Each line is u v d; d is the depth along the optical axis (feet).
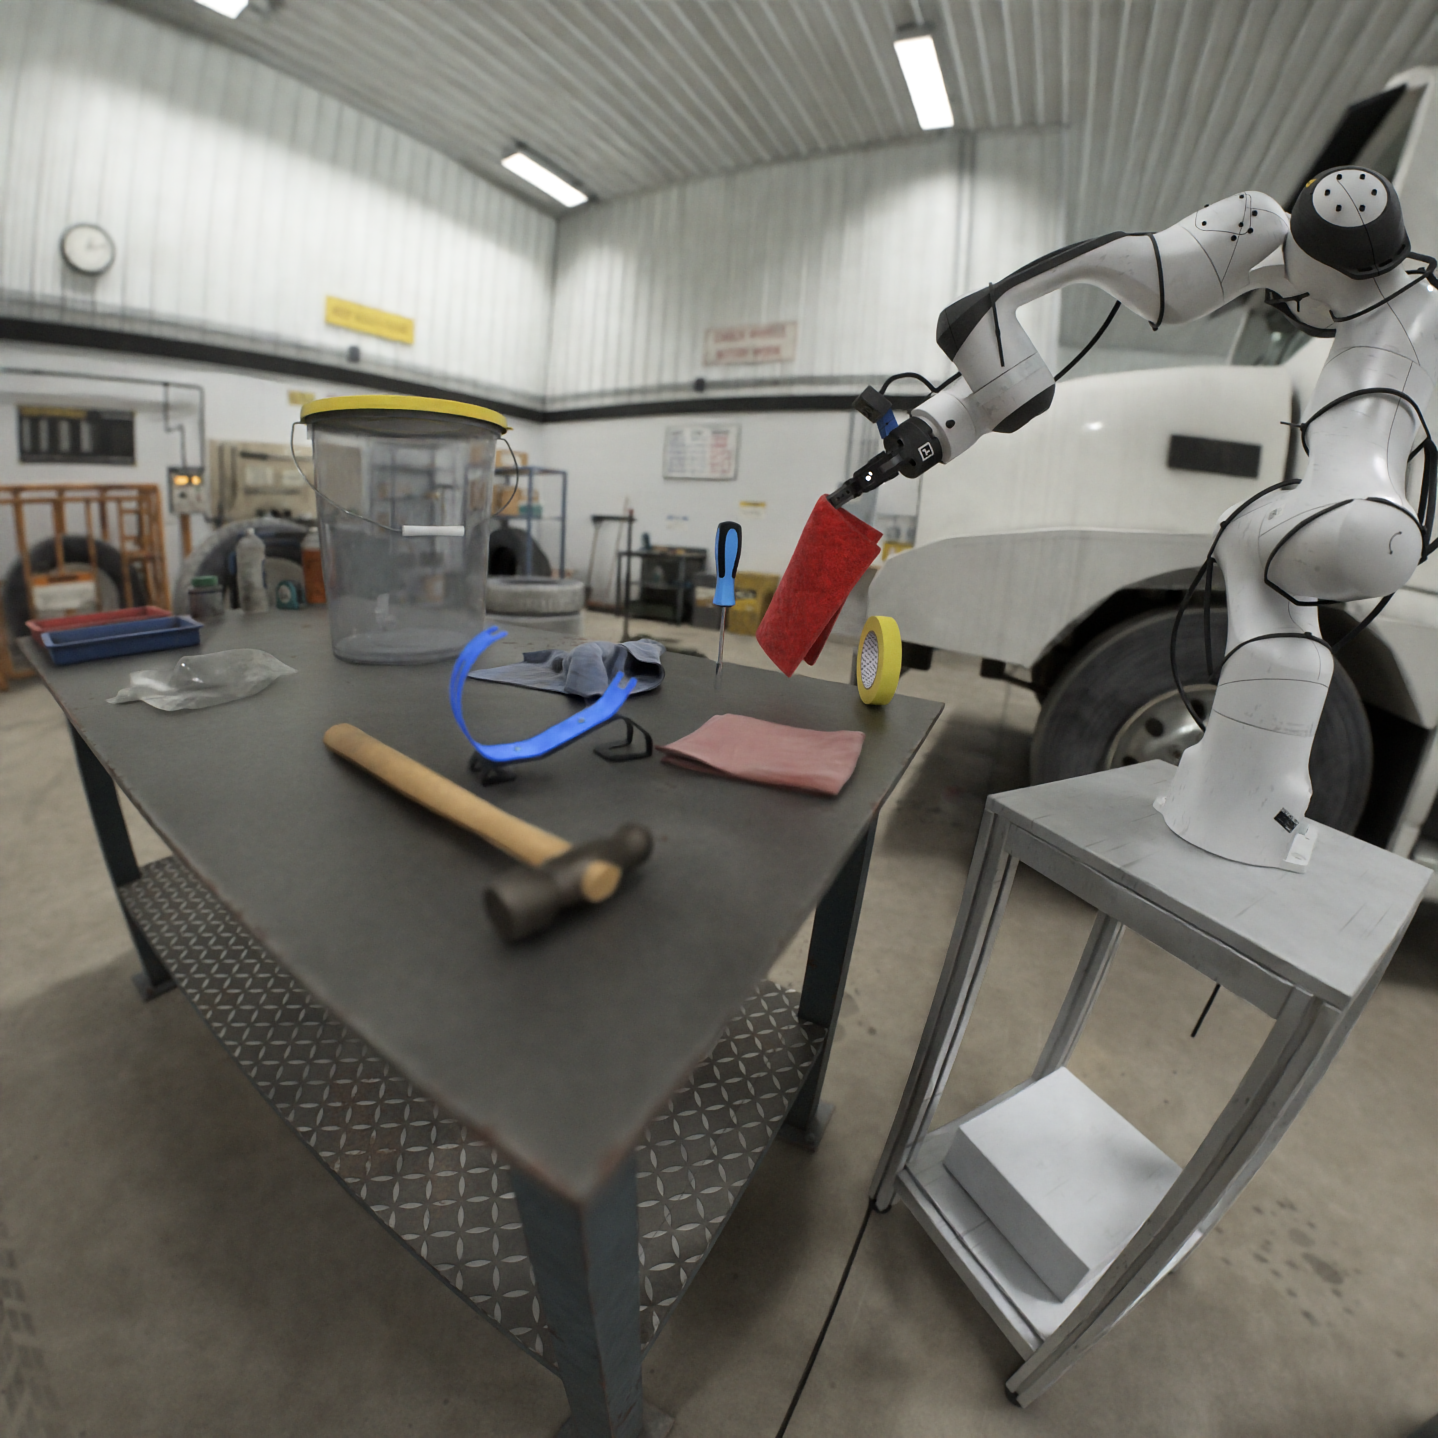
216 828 1.161
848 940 2.895
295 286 14.965
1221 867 1.654
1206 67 10.127
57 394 10.395
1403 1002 4.050
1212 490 5.706
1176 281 1.668
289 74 12.180
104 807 3.207
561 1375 1.394
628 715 2.244
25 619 9.946
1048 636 5.342
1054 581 5.210
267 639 3.133
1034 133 14.531
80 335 10.403
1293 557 1.455
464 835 1.287
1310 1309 1.918
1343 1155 2.751
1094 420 6.276
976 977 2.318
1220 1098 3.393
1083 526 6.597
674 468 23.331
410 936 0.937
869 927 5.533
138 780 1.313
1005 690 16.220
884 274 17.935
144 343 11.820
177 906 3.272
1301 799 1.593
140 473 12.735
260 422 15.364
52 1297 1.560
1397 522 1.171
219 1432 1.359
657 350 22.527
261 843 1.135
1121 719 5.370
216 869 1.018
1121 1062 3.828
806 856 1.329
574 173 19.583
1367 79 8.313
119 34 8.237
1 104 6.930
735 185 19.388
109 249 10.214
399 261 17.720
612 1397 1.323
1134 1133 2.459
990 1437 1.688
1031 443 6.734
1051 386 2.111
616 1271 1.153
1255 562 1.660
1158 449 5.930
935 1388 1.915
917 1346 2.108
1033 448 6.733
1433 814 4.254
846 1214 2.811
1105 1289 1.534
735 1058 2.821
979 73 12.639
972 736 11.759
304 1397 1.598
